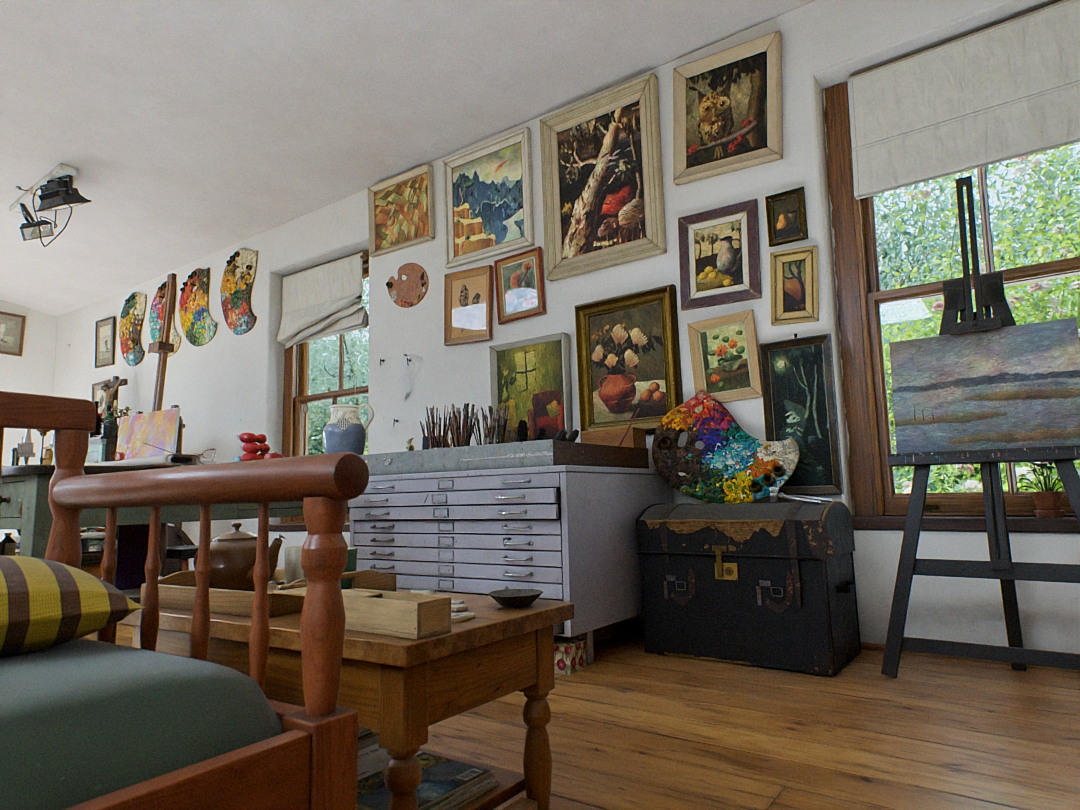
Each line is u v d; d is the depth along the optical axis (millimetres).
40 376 7317
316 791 811
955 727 1852
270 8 3077
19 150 4265
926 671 2412
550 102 3813
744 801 1423
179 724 760
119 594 929
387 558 3004
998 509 2241
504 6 3080
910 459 2362
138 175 4580
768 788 1483
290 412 5259
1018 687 2219
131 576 2712
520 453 2665
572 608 1278
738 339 3141
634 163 3523
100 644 978
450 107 3840
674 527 2692
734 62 3254
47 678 763
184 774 708
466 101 3787
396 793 971
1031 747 1712
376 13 3108
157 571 1136
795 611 2420
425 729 1000
